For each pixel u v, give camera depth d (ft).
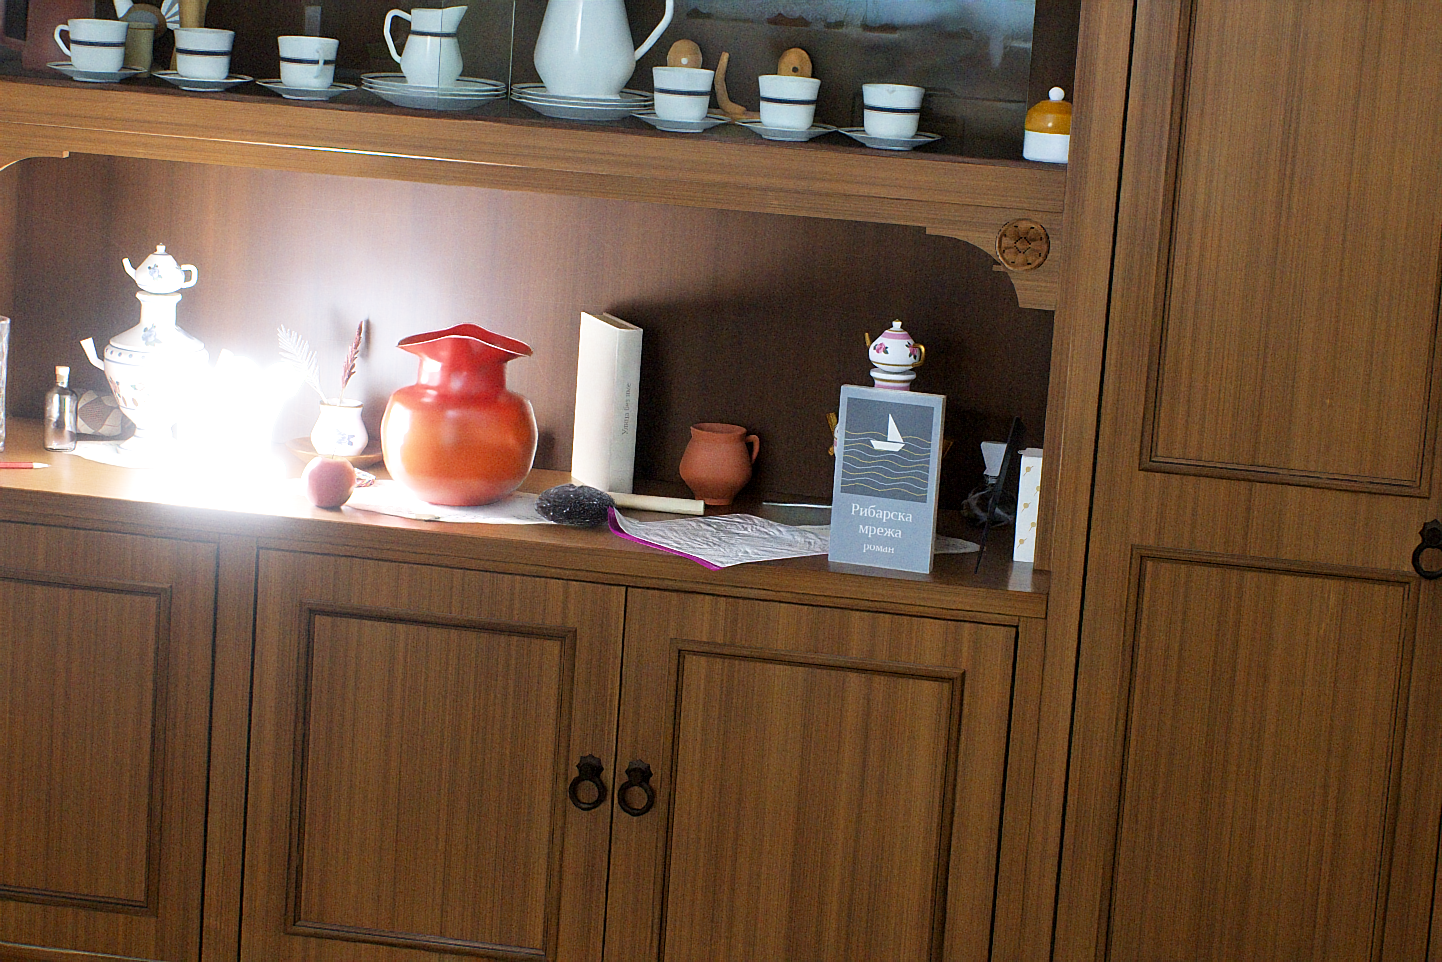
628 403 14.431
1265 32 12.747
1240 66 12.781
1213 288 12.926
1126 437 13.068
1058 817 13.341
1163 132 12.865
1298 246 12.851
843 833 13.564
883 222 13.564
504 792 13.766
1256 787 13.199
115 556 13.877
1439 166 12.721
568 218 14.781
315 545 13.731
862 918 13.606
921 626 13.381
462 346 13.924
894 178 13.518
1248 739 13.175
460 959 13.909
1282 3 12.720
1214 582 13.101
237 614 13.828
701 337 14.769
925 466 13.412
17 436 14.904
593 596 13.578
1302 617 13.067
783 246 14.648
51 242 15.178
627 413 14.437
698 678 13.561
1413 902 13.170
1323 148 12.779
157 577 13.862
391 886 13.908
